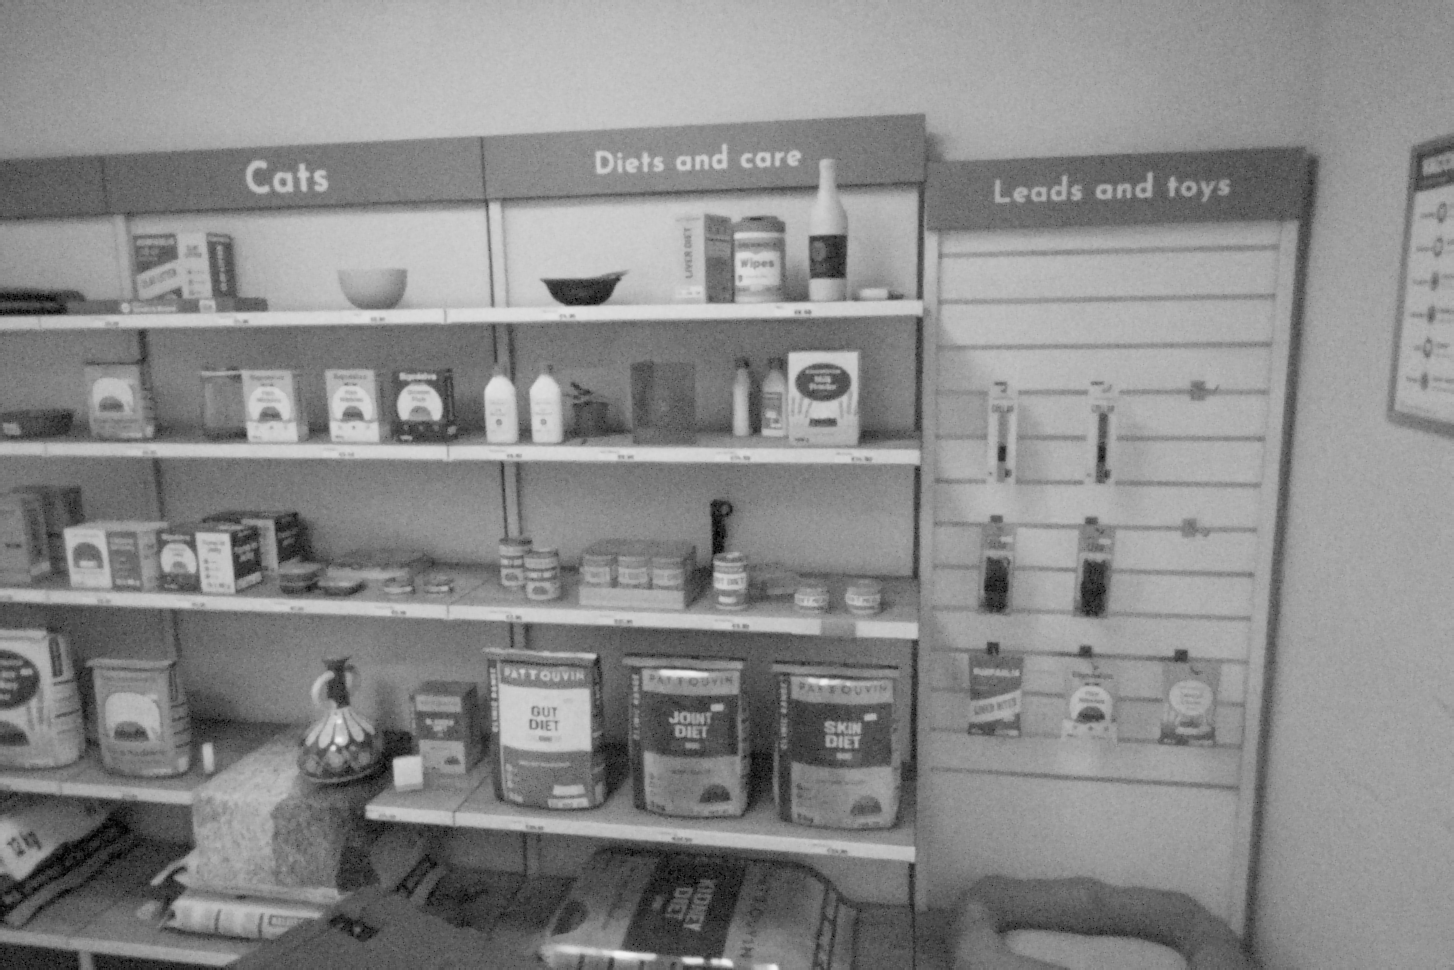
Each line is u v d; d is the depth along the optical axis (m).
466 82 2.377
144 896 2.604
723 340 2.338
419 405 2.235
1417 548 1.622
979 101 2.185
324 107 2.449
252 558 2.368
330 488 2.585
